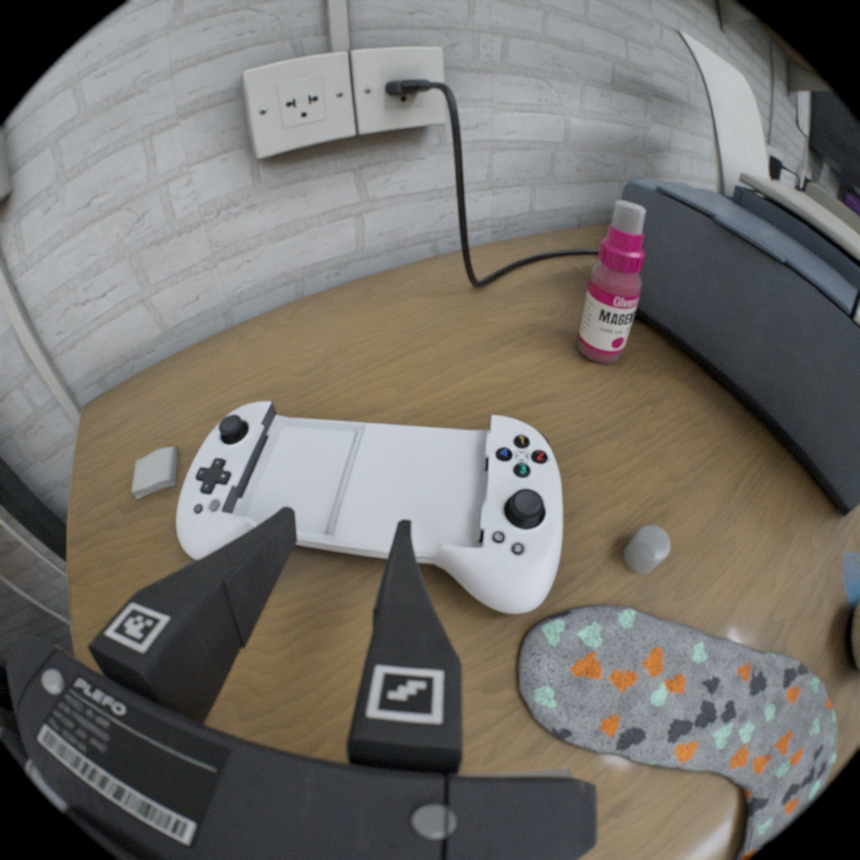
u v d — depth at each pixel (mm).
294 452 219
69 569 183
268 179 277
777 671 122
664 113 389
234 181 262
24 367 230
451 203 384
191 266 293
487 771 126
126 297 271
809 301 160
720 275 222
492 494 181
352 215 343
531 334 309
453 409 260
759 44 262
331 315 340
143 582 183
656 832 86
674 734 118
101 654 51
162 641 61
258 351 313
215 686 77
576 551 193
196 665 70
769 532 183
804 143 601
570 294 350
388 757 52
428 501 191
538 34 254
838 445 169
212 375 298
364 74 222
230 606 90
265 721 140
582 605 174
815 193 447
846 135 386
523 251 413
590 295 254
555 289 356
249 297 347
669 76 334
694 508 202
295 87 206
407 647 72
